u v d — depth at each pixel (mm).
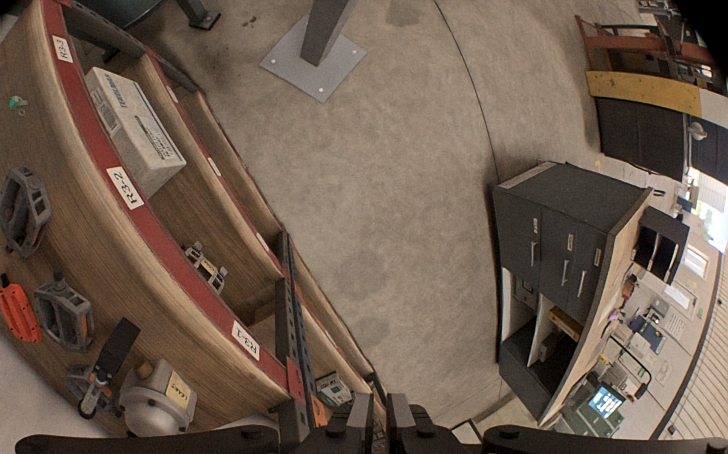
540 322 1434
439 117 1104
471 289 1794
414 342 1928
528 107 1117
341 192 1226
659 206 2491
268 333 804
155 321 246
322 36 571
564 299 1039
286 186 1148
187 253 519
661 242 553
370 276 1521
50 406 226
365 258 1451
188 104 721
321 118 1012
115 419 315
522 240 1221
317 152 1096
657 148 666
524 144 1263
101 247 185
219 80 793
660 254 567
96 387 235
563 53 846
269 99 909
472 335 2100
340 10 393
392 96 1010
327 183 1187
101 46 370
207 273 552
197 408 335
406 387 2246
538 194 1025
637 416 1732
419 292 1677
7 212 101
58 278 159
